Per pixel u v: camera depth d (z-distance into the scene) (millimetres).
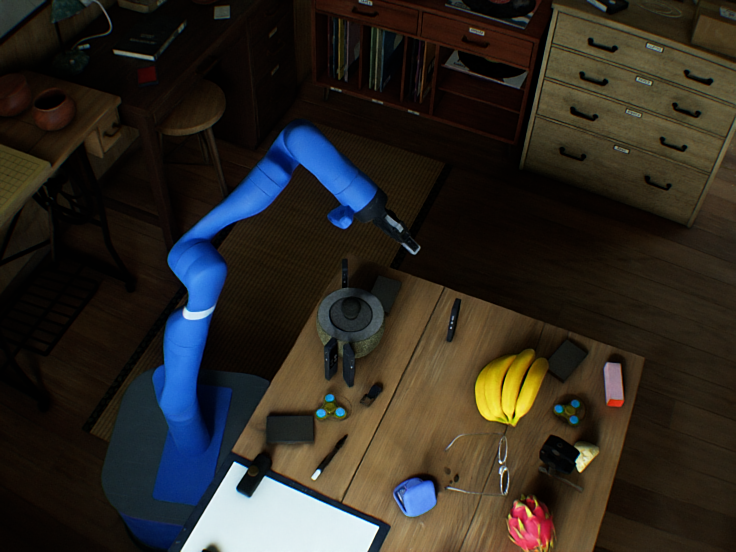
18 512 2123
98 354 2502
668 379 2545
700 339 2656
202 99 2682
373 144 3201
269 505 1468
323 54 3235
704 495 2273
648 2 2591
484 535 1453
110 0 2585
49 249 2763
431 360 1703
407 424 1601
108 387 2425
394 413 1616
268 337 2578
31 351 2490
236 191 1442
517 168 3160
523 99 2913
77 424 2332
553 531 1461
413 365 1693
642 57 2549
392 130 3269
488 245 2886
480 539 1447
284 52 3055
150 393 2081
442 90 3099
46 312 2498
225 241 2833
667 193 2926
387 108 3361
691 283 2819
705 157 2730
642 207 3038
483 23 2735
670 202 2951
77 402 2382
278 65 3038
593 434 1601
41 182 1955
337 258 2807
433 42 2888
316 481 1510
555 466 1474
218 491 1479
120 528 2128
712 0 2422
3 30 2127
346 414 1609
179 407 1730
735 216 3062
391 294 1795
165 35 2440
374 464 1540
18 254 2451
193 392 1720
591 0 2538
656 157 2829
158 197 2554
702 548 2159
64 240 2807
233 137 3146
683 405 2481
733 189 3166
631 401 1656
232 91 2950
